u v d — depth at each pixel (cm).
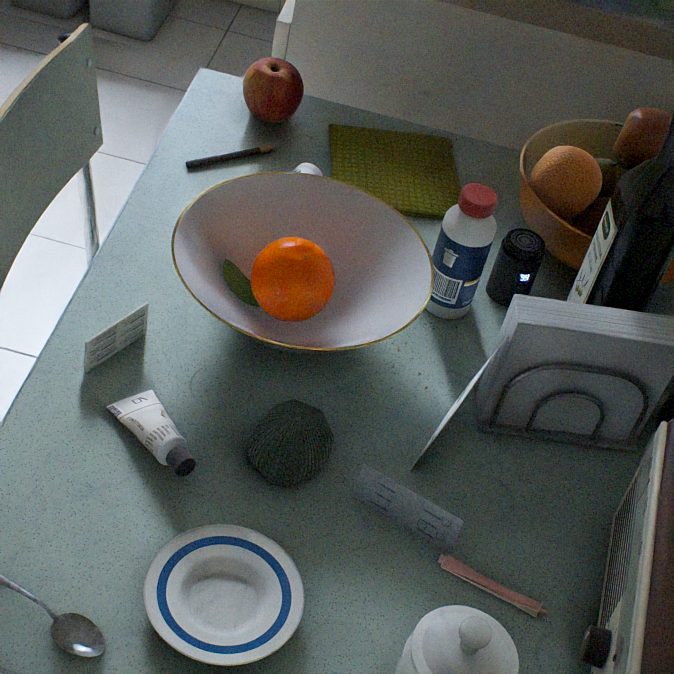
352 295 109.5
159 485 92.9
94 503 90.7
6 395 194.0
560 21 132.6
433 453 100.0
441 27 136.2
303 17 139.2
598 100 138.3
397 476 97.6
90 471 92.8
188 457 91.8
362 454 98.7
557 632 89.1
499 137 144.6
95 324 104.5
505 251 111.8
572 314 96.3
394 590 89.4
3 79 257.9
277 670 83.0
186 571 86.2
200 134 127.6
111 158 244.0
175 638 81.8
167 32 282.8
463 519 95.4
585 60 135.2
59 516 89.3
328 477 96.3
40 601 82.2
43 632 82.2
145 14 272.5
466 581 91.1
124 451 94.8
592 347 96.0
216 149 126.1
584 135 127.2
